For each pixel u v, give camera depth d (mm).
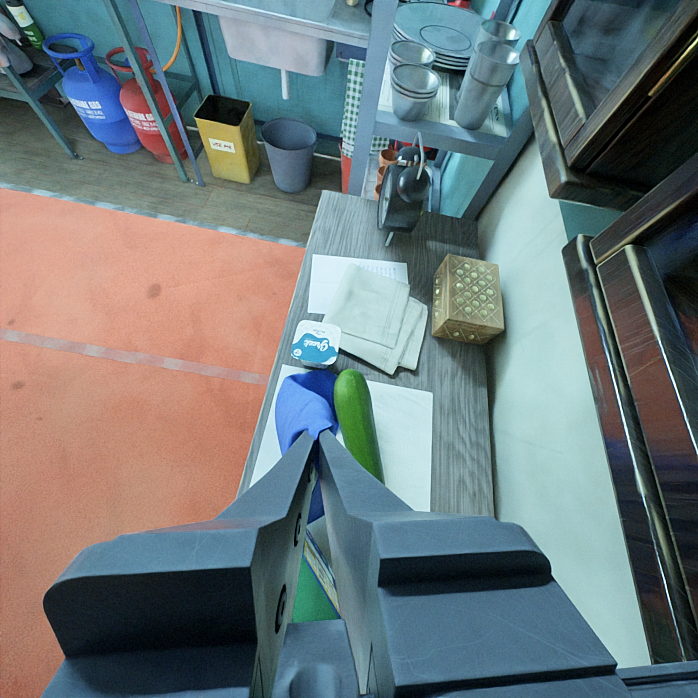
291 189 1649
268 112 1676
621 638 225
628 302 154
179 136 1562
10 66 1247
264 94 1596
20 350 1146
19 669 794
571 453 299
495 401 447
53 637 826
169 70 1566
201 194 1594
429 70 486
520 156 514
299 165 1513
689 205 138
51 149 1613
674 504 119
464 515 52
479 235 619
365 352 433
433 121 514
